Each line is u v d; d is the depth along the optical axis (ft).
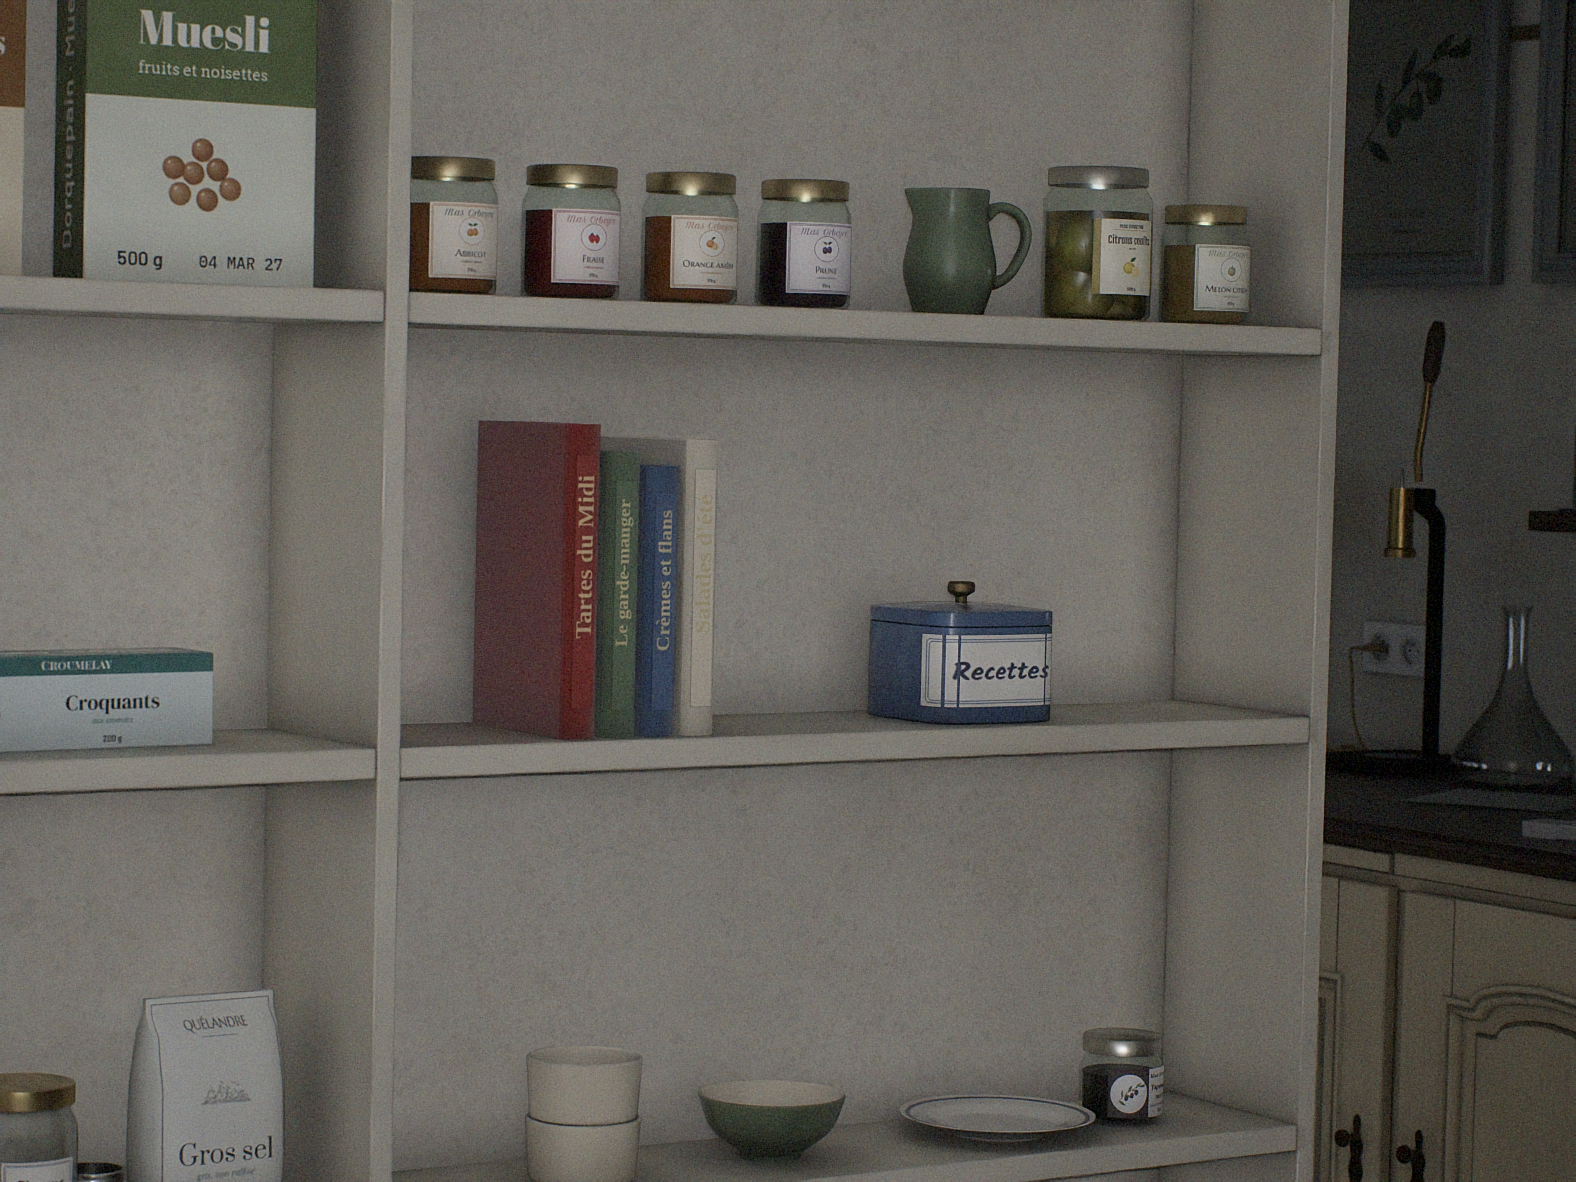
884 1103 10.259
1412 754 18.964
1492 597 19.072
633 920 9.787
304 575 8.987
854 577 10.110
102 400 8.900
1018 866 10.466
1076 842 10.573
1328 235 10.167
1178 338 9.911
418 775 8.743
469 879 9.514
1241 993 10.479
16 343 8.775
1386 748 19.736
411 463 9.359
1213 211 10.187
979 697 9.719
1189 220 10.202
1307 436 10.233
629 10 9.631
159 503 8.994
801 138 9.940
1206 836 10.601
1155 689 10.699
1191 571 10.648
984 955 10.418
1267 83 10.360
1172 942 10.730
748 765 9.956
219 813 9.125
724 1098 9.787
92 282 8.235
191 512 9.041
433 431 9.388
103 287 8.250
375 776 8.687
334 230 8.842
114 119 8.444
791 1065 10.084
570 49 9.543
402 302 8.646
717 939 9.933
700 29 9.751
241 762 8.494
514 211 9.480
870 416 10.110
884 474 10.145
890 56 10.082
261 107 8.624
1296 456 10.271
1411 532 18.758
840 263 9.505
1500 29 18.893
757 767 9.972
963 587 9.877
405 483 9.353
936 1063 10.348
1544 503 18.762
